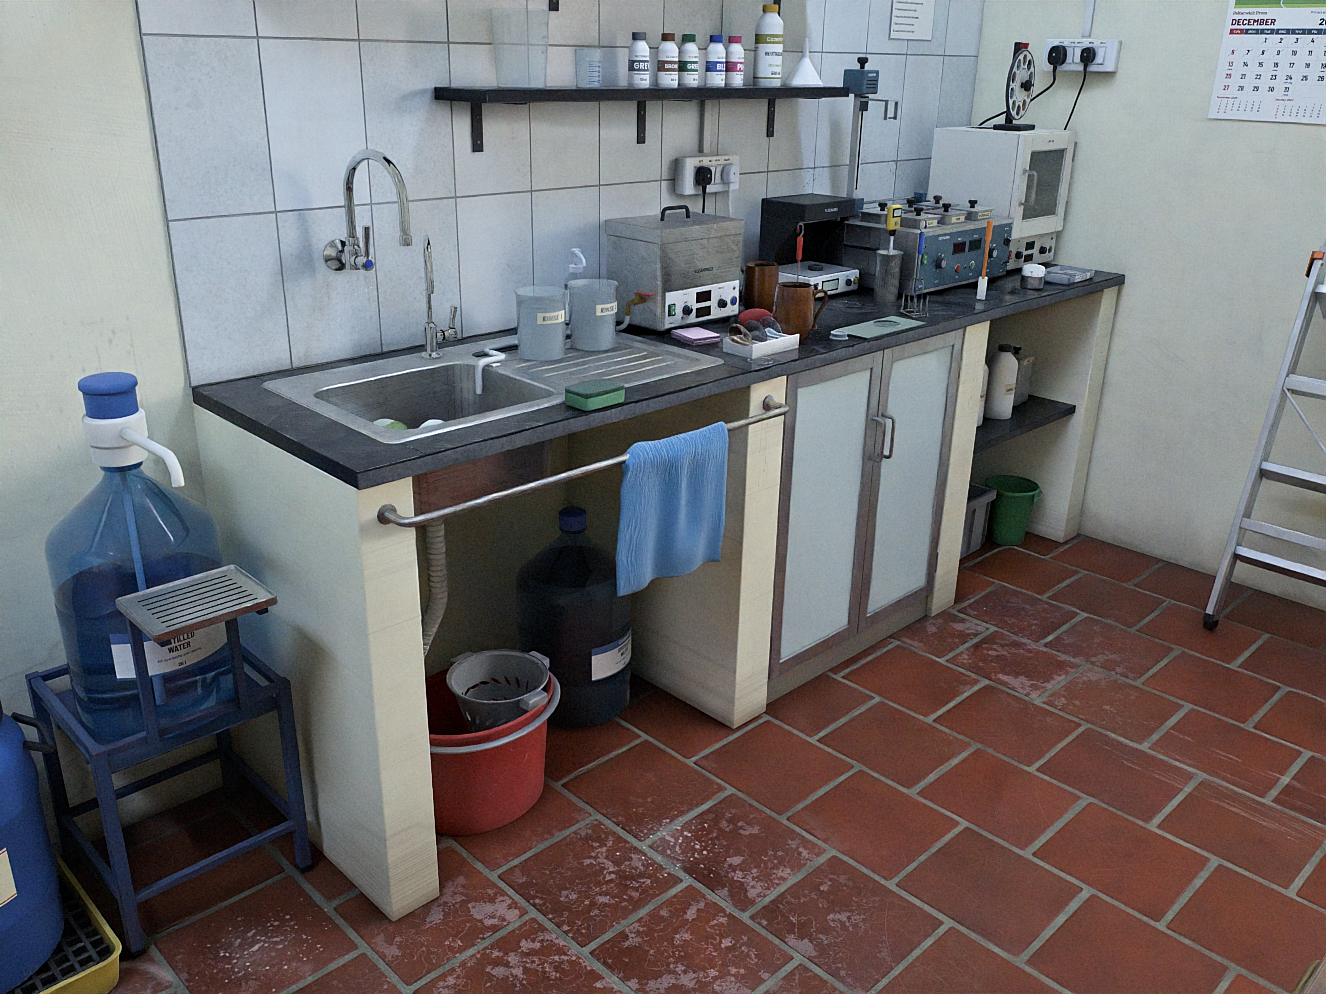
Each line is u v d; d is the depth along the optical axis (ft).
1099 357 11.228
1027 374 11.292
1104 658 9.589
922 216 9.713
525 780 7.366
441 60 7.319
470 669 7.637
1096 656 9.619
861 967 6.275
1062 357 11.352
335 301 7.260
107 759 5.796
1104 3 10.601
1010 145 10.408
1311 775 8.061
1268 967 6.336
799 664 8.967
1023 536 11.797
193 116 6.328
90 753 5.754
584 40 8.073
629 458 6.525
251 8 6.389
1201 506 11.102
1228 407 10.686
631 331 8.339
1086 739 8.434
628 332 8.307
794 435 7.984
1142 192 10.773
